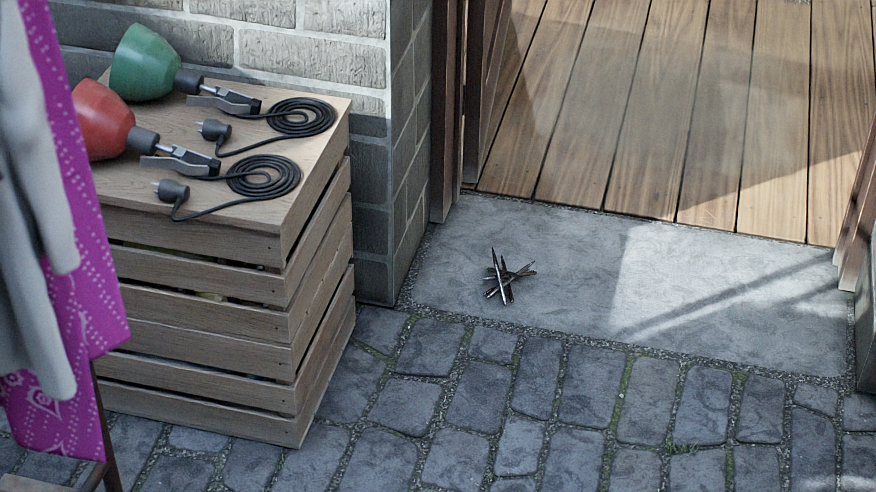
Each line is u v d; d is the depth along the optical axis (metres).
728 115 3.170
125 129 1.980
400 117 2.338
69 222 1.238
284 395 2.173
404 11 2.228
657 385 2.411
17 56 1.082
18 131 1.118
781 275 2.677
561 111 3.169
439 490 2.203
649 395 2.390
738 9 3.621
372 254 2.493
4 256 1.241
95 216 1.420
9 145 1.133
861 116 3.179
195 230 1.977
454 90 2.656
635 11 3.597
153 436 2.285
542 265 2.690
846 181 2.952
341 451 2.264
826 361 2.474
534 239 2.762
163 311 2.115
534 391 2.391
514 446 2.280
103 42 2.324
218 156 2.044
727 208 2.860
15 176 1.177
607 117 3.151
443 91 2.573
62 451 1.616
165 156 2.049
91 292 1.472
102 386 2.285
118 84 2.105
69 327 1.464
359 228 2.456
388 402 2.363
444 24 2.473
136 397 2.280
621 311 2.577
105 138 1.963
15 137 1.123
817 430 2.323
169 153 2.002
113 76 2.095
